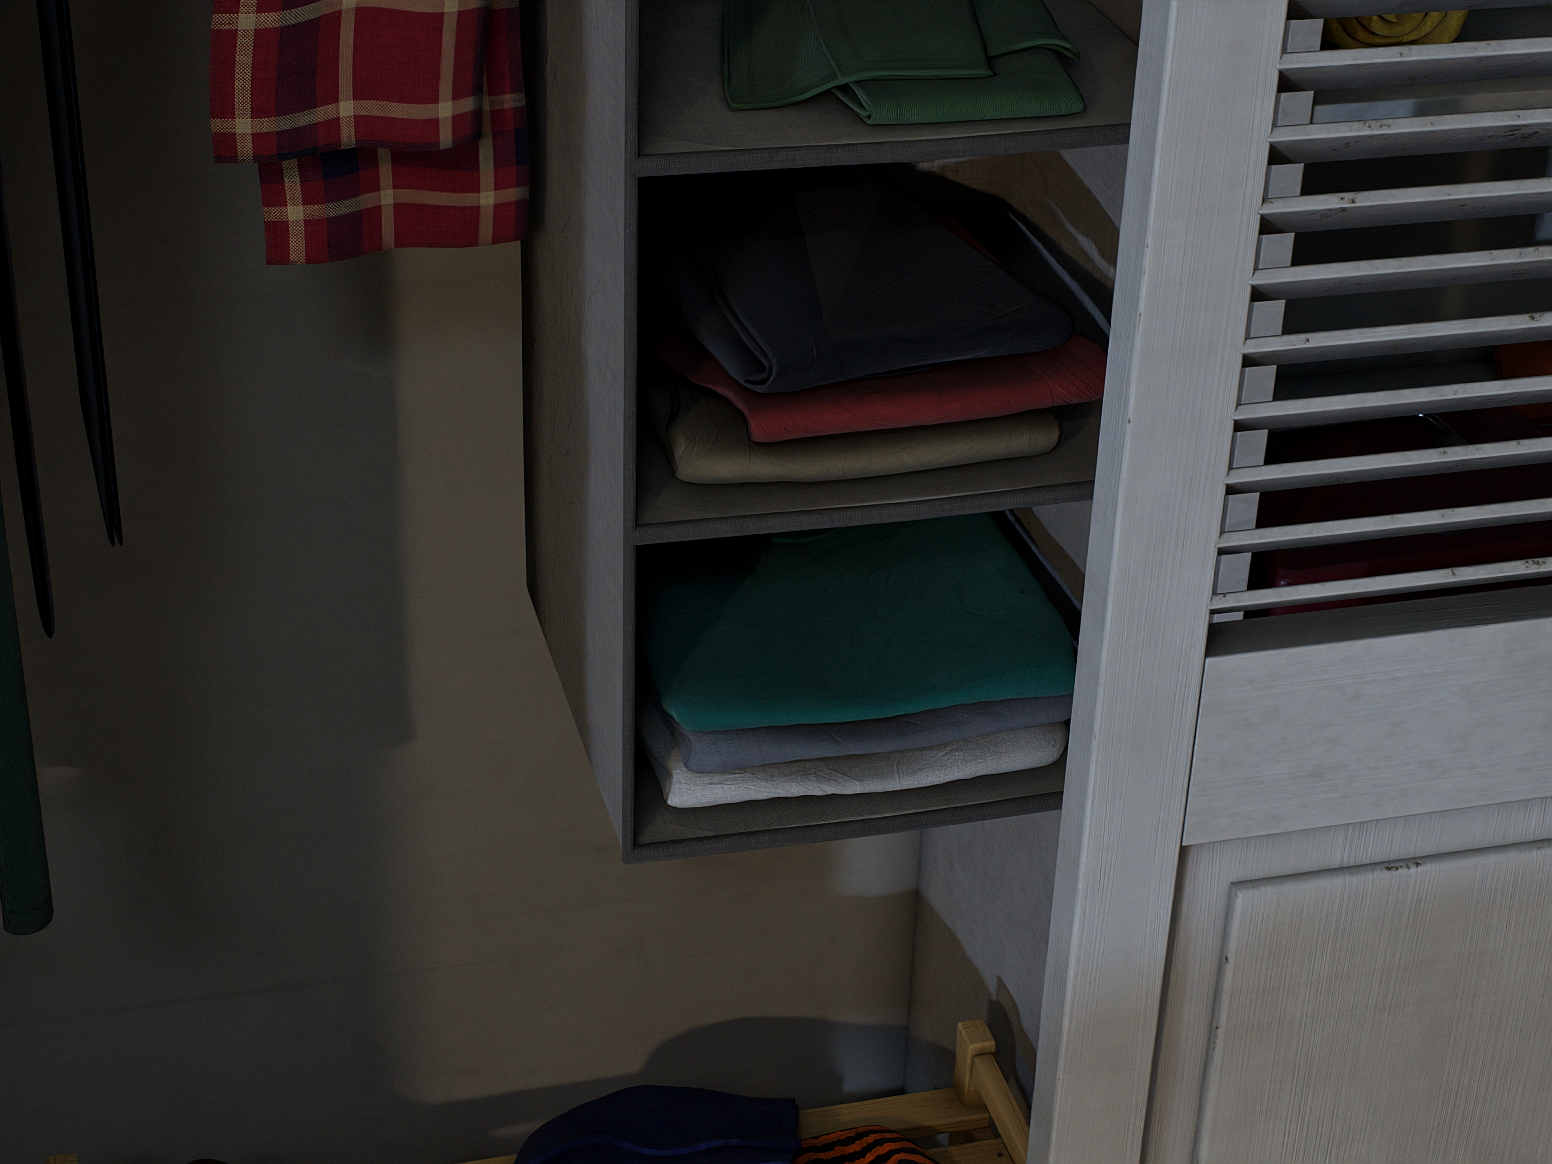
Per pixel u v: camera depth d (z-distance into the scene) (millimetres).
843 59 1343
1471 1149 1313
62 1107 2020
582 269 1403
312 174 1411
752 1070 2175
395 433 1817
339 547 1849
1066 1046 1205
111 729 1873
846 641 1550
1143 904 1175
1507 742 1183
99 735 1873
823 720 1483
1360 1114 1281
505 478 1855
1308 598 1117
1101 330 1537
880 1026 2187
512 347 1808
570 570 1534
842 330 1383
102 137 1667
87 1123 2033
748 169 1289
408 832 1978
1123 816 1148
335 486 1825
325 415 1798
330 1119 2090
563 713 1961
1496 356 1907
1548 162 1934
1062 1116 1226
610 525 1415
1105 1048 1212
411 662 1908
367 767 1941
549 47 1446
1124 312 1042
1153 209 1007
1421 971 1245
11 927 1314
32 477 1272
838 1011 2168
